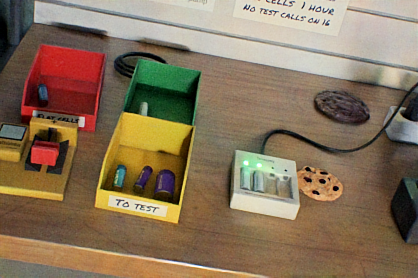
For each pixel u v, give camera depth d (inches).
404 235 34.47
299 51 48.99
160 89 42.62
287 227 33.78
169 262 30.09
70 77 42.07
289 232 33.47
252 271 30.55
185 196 34.34
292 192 34.68
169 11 47.46
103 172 31.80
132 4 47.24
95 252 29.84
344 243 33.57
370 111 46.57
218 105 43.13
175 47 49.13
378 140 43.27
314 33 48.10
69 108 39.15
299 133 42.07
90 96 40.78
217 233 32.34
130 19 47.93
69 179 33.69
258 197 33.69
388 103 48.21
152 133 36.40
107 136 37.64
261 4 46.82
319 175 37.57
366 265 32.45
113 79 43.38
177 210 31.93
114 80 43.29
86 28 48.46
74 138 35.08
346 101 45.90
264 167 36.09
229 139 39.86
